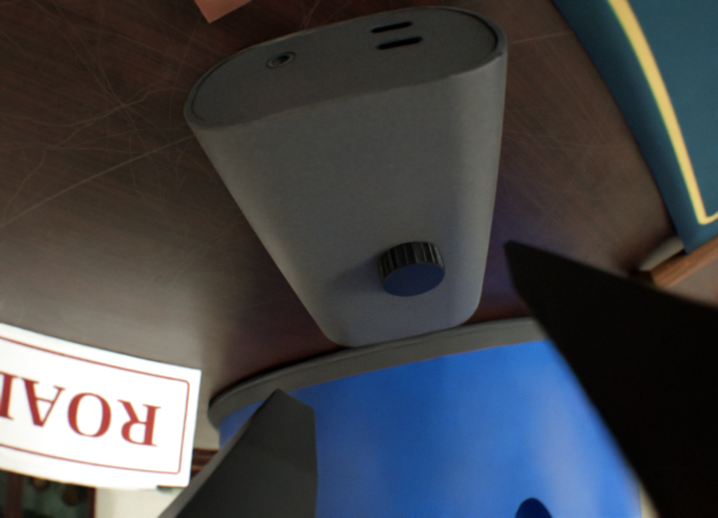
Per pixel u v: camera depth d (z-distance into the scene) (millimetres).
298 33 77
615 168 127
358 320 122
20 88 71
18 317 159
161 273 144
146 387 208
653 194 143
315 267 95
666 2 72
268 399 72
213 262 143
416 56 63
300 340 210
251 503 55
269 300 171
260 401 245
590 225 156
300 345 216
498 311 215
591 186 134
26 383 163
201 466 1793
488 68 58
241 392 252
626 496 193
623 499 190
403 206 81
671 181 132
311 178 71
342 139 65
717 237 161
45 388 169
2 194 96
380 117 62
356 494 190
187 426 217
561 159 121
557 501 175
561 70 92
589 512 174
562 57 89
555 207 142
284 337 204
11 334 163
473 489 178
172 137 96
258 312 179
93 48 70
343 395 216
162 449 204
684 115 105
